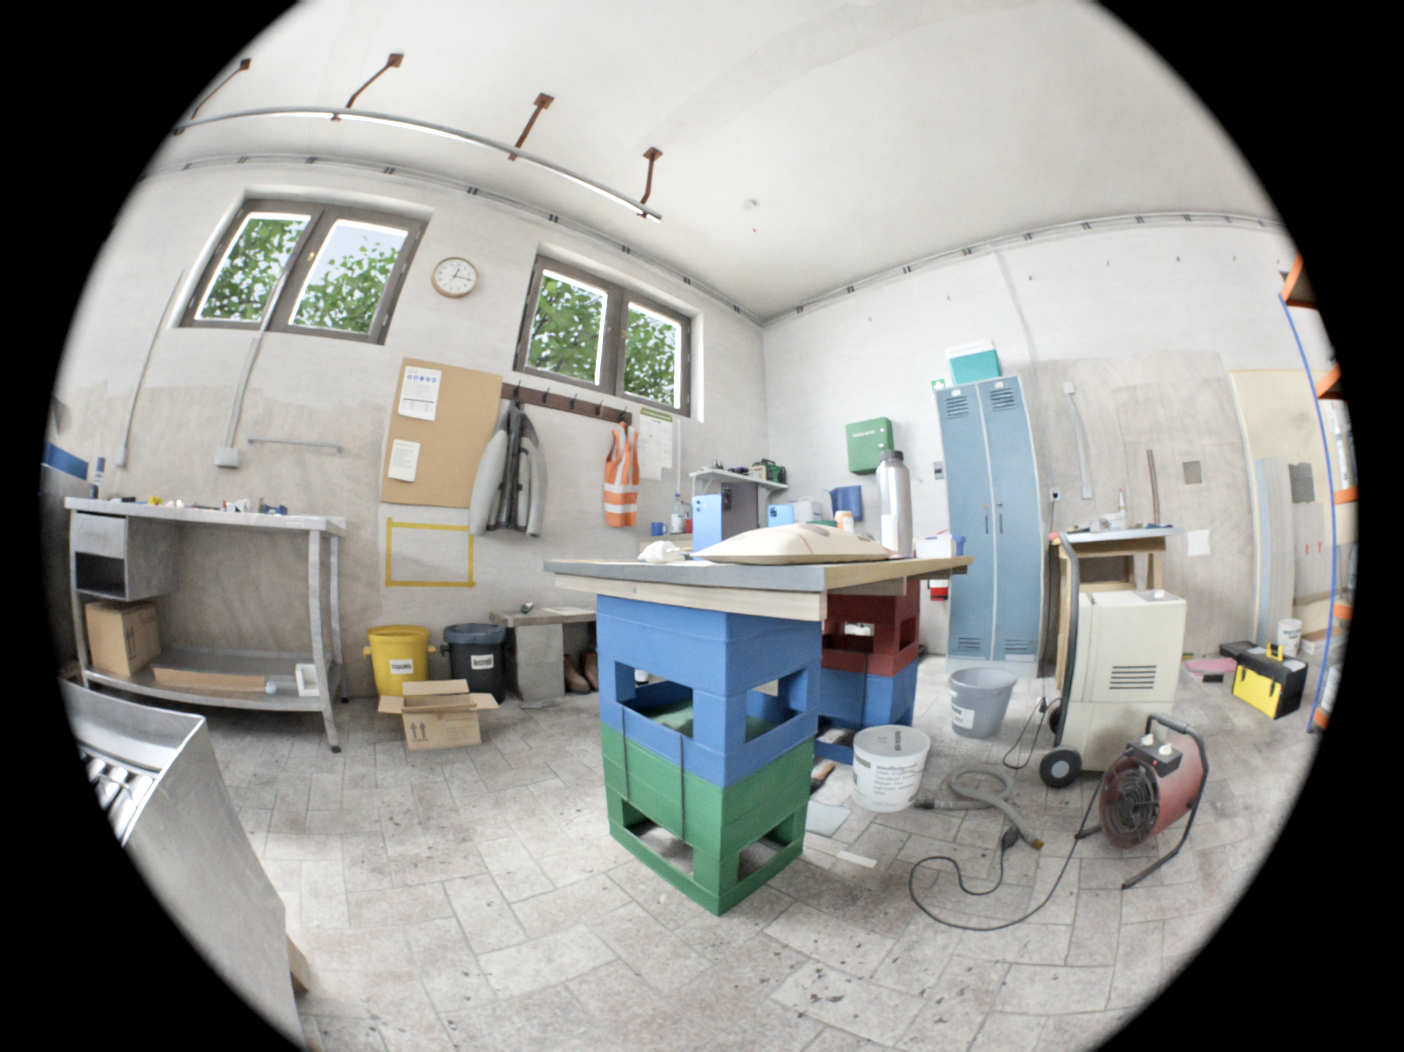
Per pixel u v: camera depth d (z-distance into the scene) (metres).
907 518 0.877
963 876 0.530
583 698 1.939
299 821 0.481
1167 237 0.894
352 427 1.505
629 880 0.666
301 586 1.288
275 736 0.793
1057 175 1.209
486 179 1.790
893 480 0.888
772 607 0.512
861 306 3.109
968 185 1.674
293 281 1.206
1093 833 0.447
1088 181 1.088
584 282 2.655
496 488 1.889
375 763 0.925
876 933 0.443
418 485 1.754
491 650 1.699
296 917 0.198
